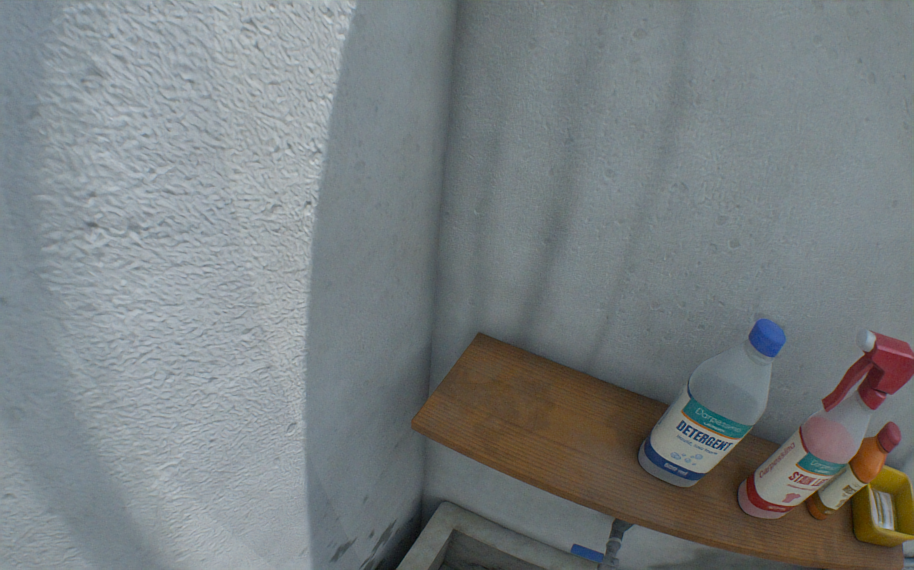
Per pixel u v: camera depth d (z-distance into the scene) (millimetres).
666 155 293
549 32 287
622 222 347
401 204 363
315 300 296
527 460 353
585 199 355
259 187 209
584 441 372
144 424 172
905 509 167
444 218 449
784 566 425
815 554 207
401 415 560
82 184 110
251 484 281
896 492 205
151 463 179
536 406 411
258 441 278
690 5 213
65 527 113
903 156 147
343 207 288
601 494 319
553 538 723
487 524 796
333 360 347
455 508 829
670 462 310
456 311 515
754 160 250
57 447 115
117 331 147
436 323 546
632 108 288
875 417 247
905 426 214
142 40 108
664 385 407
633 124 295
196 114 152
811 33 161
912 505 157
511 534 775
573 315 427
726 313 328
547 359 474
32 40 59
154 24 108
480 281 470
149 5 101
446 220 449
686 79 250
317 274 288
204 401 216
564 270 405
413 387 565
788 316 288
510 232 416
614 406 412
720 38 215
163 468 189
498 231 423
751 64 211
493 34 312
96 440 140
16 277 89
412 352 515
